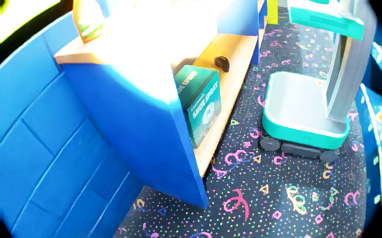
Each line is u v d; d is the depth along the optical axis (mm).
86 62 415
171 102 414
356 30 432
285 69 1616
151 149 626
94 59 391
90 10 399
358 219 598
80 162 652
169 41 311
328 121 828
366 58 516
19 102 394
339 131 766
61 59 464
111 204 843
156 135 535
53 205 530
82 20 395
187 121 734
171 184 827
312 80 1069
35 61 419
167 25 377
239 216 860
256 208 869
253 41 1467
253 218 834
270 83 1121
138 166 852
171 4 520
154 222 915
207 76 803
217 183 1022
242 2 1349
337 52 717
